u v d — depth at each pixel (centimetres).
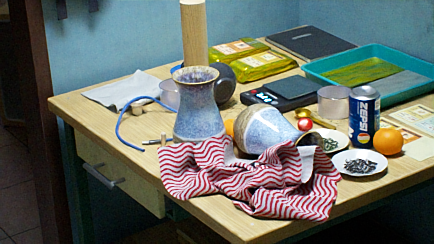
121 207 260.6
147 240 250.6
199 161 193.3
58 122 241.2
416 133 206.3
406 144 201.9
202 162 193.4
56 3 227.7
